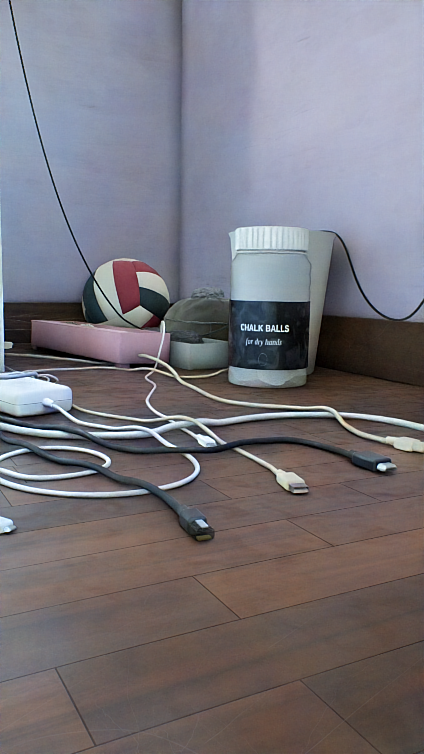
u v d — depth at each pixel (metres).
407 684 0.259
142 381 1.033
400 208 1.071
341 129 1.189
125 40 1.652
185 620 0.303
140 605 0.316
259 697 0.249
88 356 1.241
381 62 1.096
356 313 1.174
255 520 0.433
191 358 1.175
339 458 0.594
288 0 1.312
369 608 0.319
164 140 1.732
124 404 0.835
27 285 1.614
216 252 1.610
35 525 0.417
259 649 0.281
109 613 0.308
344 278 1.199
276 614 0.311
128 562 0.364
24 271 1.606
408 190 1.055
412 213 1.049
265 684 0.257
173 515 0.439
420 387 1.033
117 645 0.282
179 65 1.726
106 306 1.511
